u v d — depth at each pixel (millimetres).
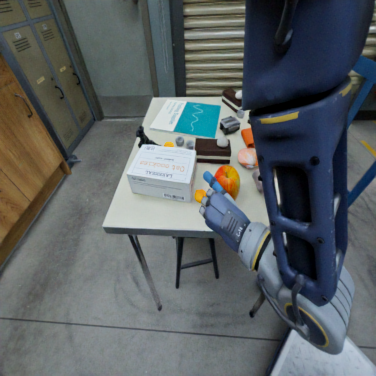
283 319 205
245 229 268
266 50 109
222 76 1781
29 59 1346
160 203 438
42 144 1314
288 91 108
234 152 554
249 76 125
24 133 1178
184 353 819
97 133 2044
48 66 1516
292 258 190
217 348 826
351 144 1748
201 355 813
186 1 1446
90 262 1102
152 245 1158
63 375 787
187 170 422
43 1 1461
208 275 1029
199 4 1455
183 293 975
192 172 421
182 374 776
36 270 1083
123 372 786
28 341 867
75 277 1049
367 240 1127
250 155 500
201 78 1810
